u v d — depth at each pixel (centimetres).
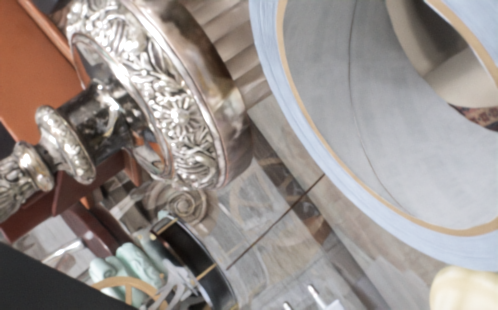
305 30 20.2
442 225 18.8
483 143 21.2
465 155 21.0
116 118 37.5
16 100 54.6
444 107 22.5
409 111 22.3
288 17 19.2
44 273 8.6
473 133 21.7
